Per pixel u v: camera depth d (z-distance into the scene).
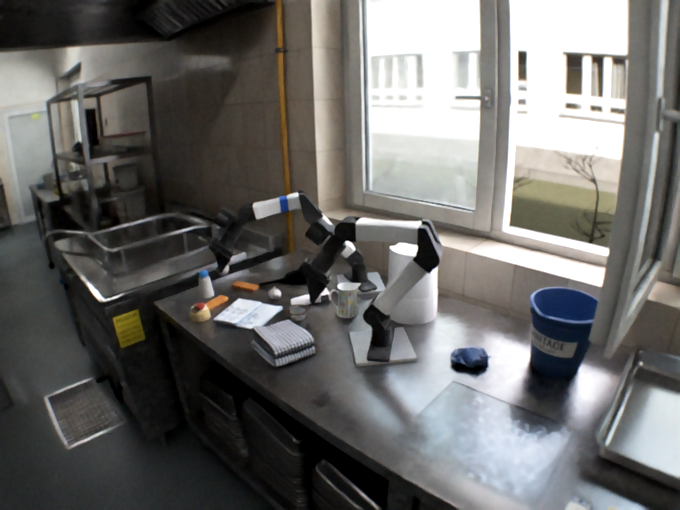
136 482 1.710
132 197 3.070
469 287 1.720
